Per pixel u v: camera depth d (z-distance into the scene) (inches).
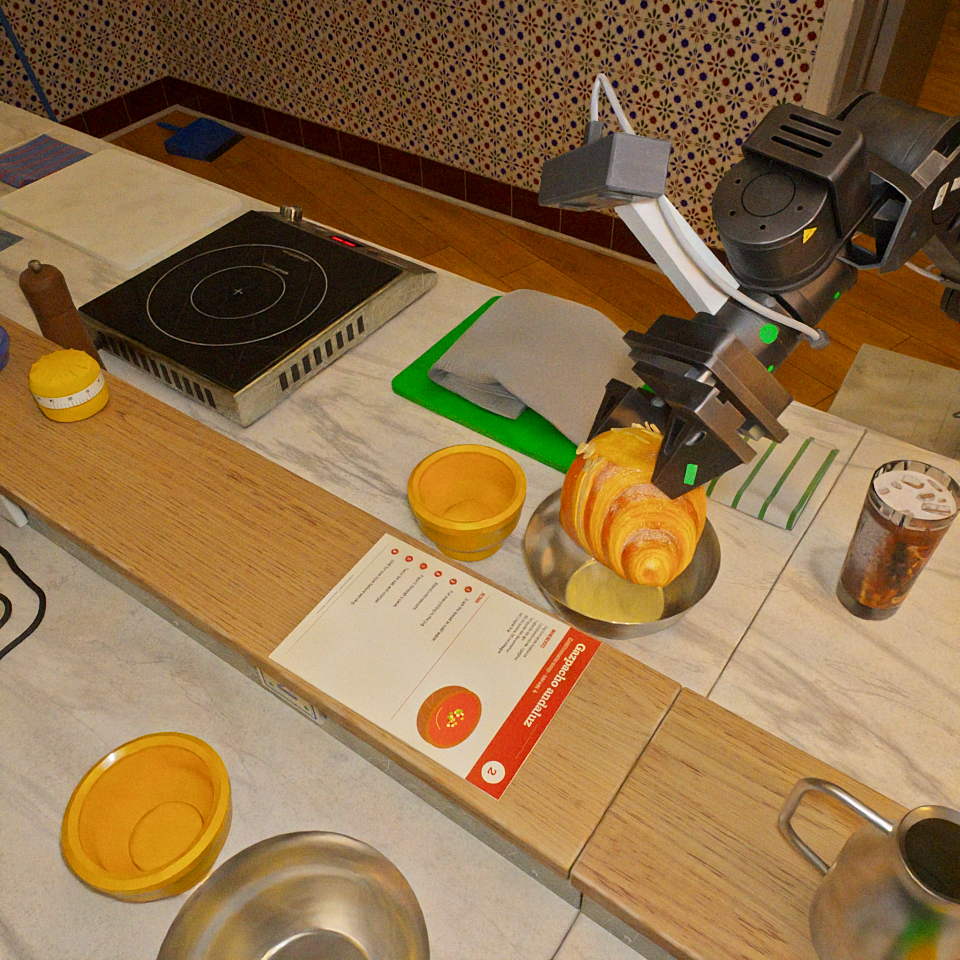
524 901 26.99
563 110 109.20
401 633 27.43
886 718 30.92
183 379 42.29
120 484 32.45
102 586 35.92
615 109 18.89
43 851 28.51
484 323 44.34
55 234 54.64
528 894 27.13
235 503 31.62
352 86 127.20
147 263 52.90
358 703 25.77
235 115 145.94
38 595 35.43
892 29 91.23
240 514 31.24
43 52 132.12
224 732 31.21
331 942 26.29
